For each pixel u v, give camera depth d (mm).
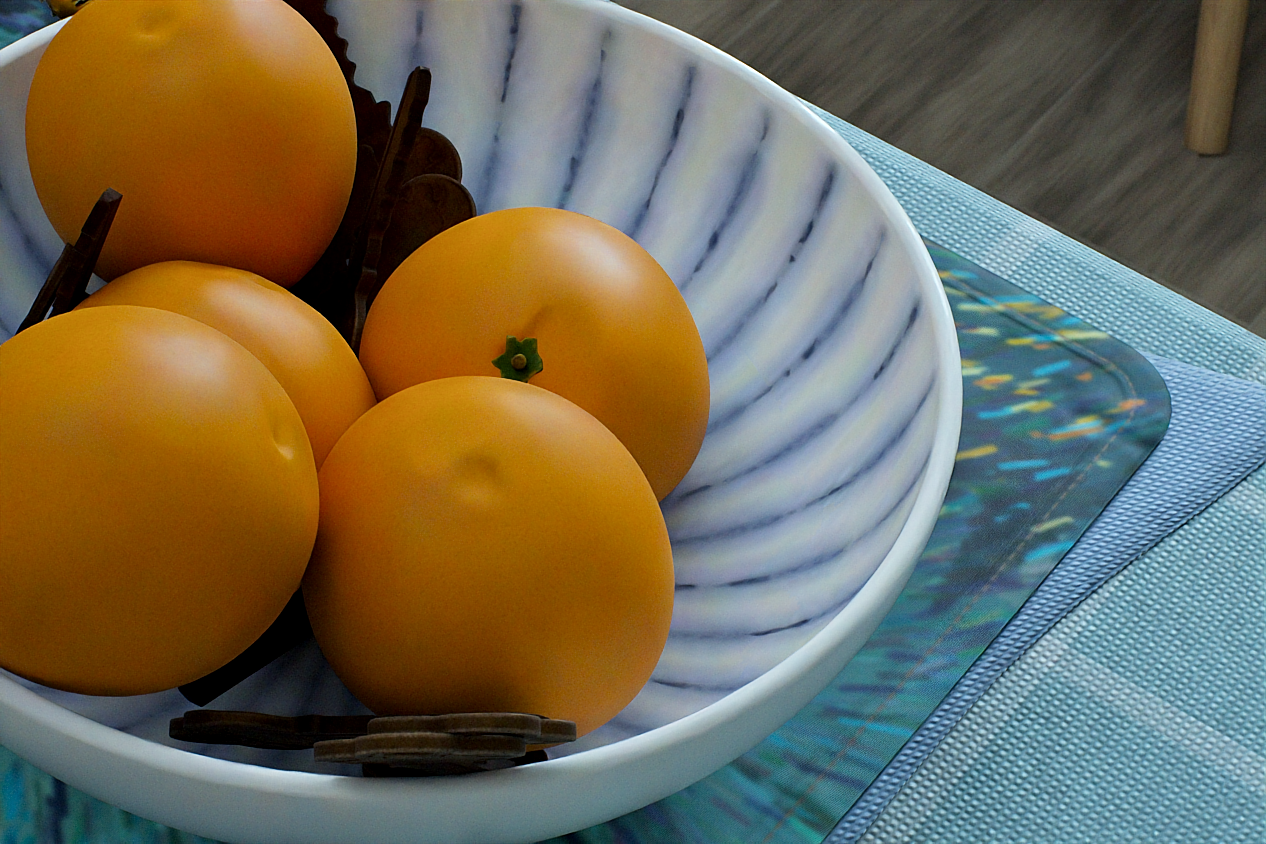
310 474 377
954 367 422
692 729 372
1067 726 451
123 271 431
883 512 425
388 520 378
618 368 418
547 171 483
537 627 377
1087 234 1835
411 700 383
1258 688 460
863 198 450
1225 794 445
